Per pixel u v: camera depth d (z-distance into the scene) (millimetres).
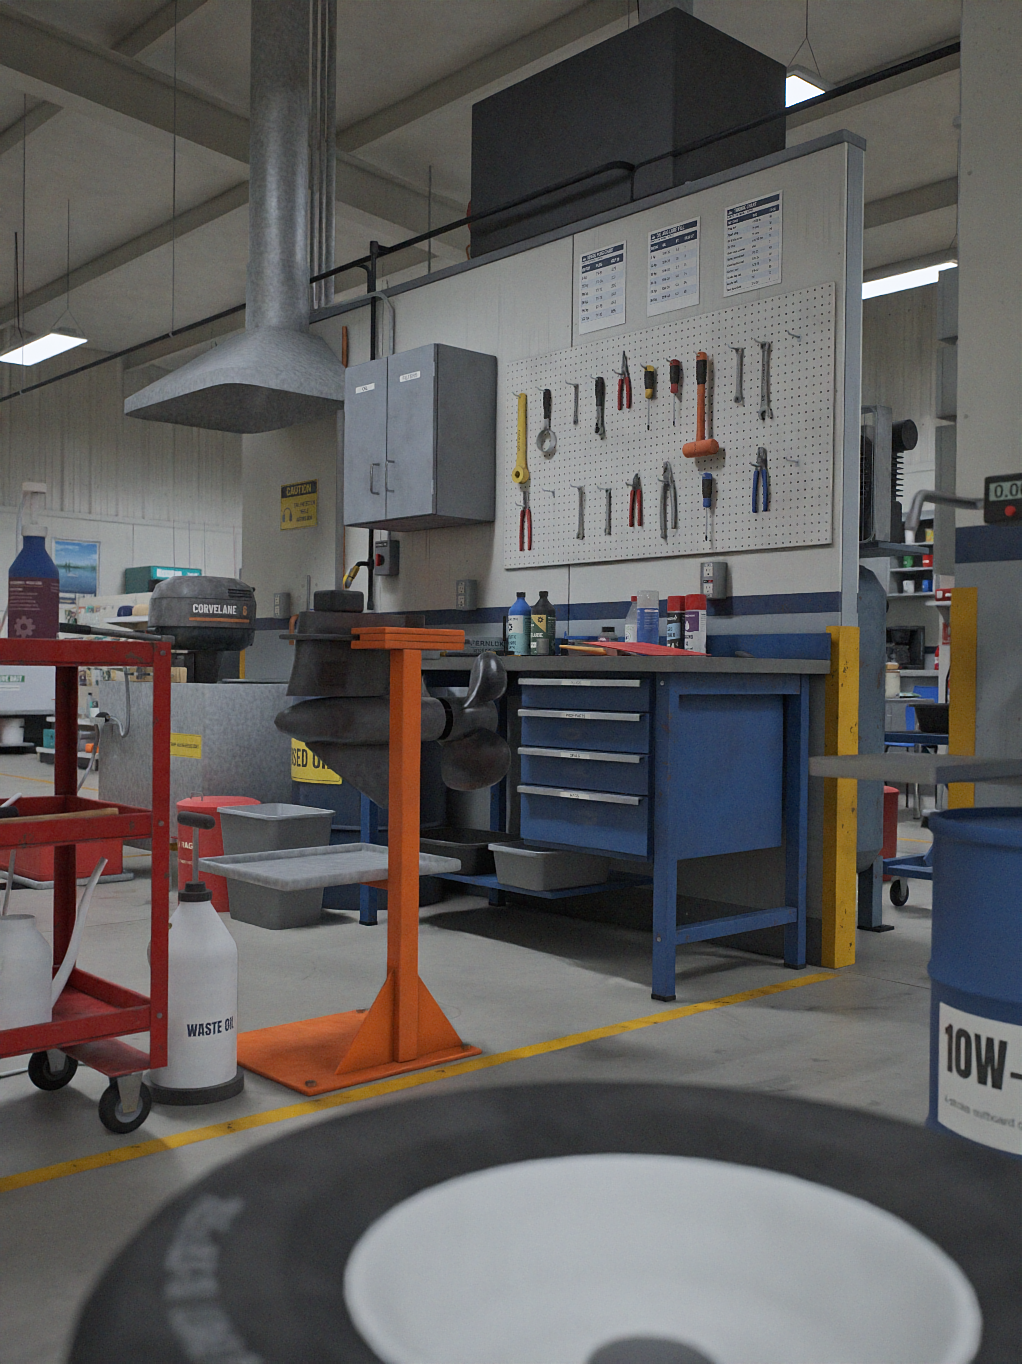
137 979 3579
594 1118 768
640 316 4365
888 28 6836
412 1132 736
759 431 3987
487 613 4936
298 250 5562
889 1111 2559
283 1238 599
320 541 5764
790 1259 684
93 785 9553
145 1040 2990
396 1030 2801
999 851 1653
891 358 10213
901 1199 672
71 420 13741
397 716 2800
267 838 4250
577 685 3618
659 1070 2807
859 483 3853
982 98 2134
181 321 12758
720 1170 722
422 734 3023
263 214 5518
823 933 3826
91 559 13898
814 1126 753
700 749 3562
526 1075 2762
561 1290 699
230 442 15014
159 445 14420
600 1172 728
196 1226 599
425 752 4747
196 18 6968
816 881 3846
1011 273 2097
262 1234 601
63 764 2688
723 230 4106
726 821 3643
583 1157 740
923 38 6969
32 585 2304
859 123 7865
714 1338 677
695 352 4097
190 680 5285
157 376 14392
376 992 3464
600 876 4055
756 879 4008
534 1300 691
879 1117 762
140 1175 2191
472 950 4004
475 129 5177
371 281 5418
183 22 7013
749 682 3622
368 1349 525
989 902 1664
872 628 4223
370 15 7038
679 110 4433
